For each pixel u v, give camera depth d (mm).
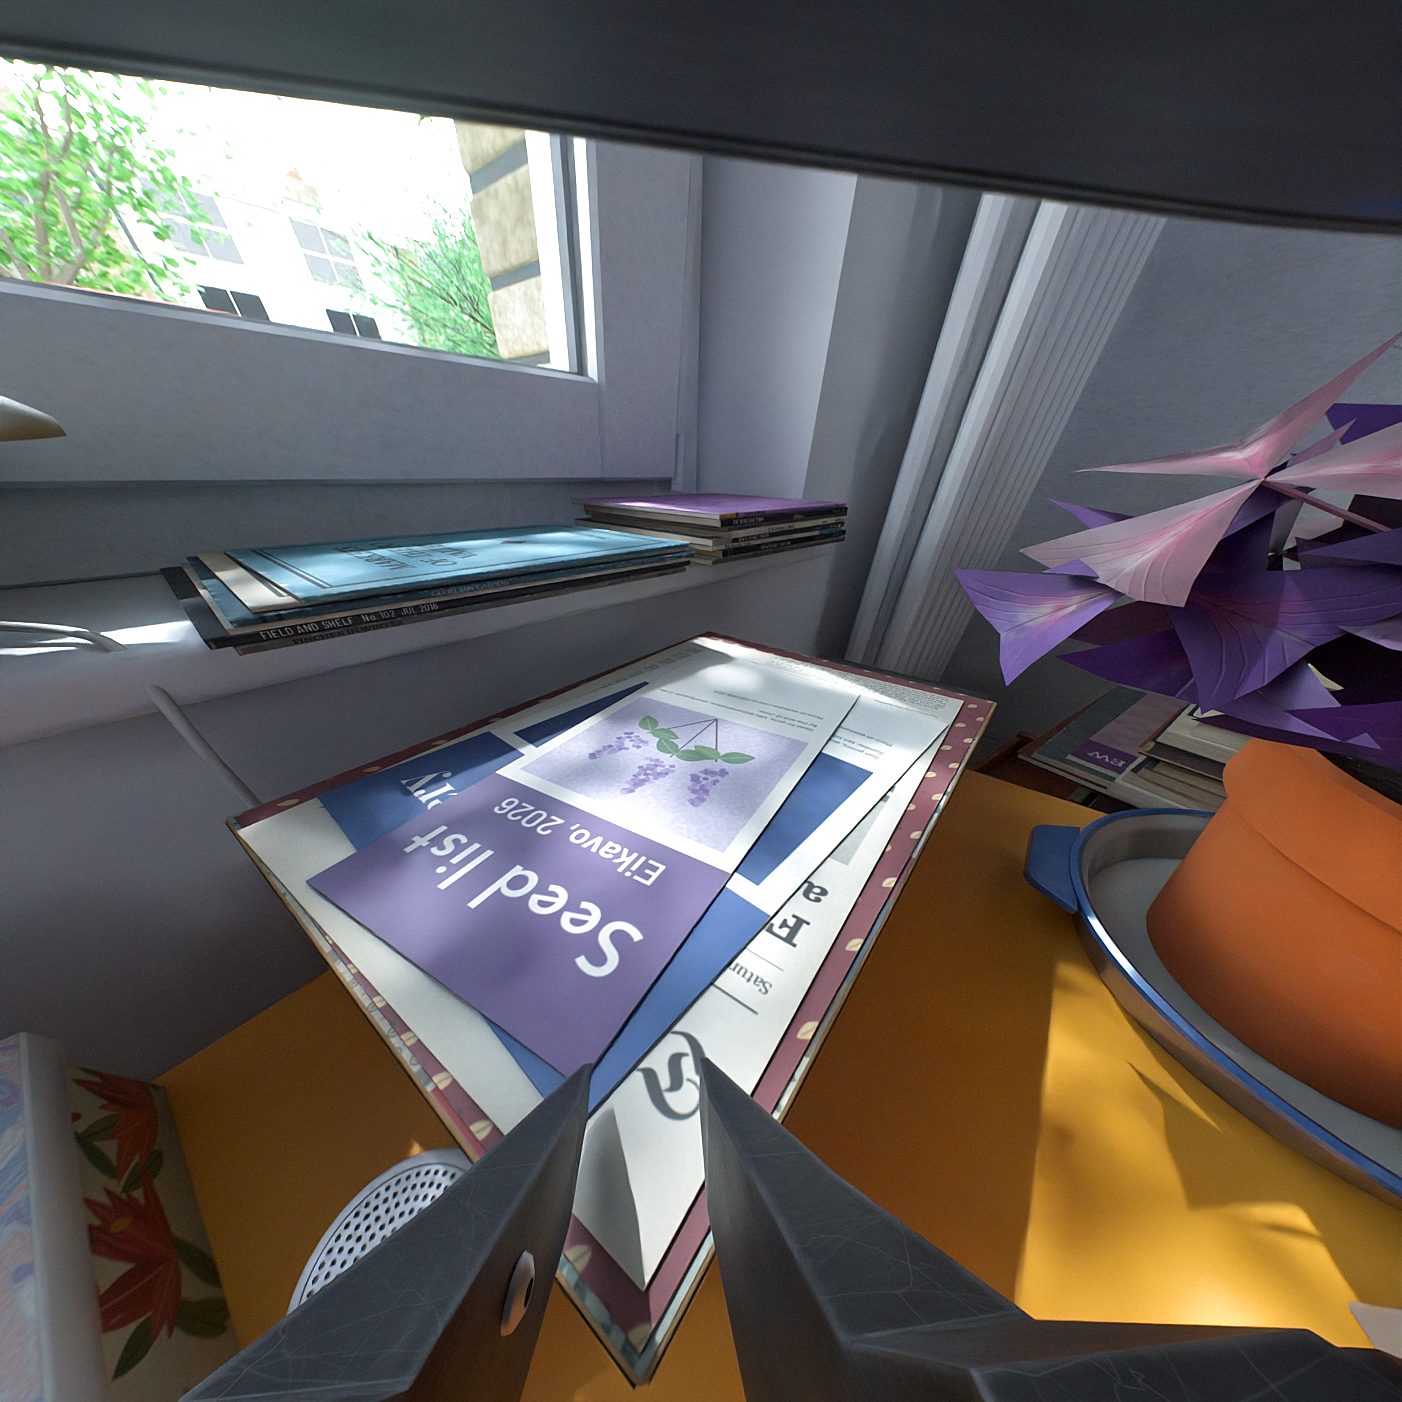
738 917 121
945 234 388
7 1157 110
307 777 232
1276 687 109
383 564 199
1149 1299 131
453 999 102
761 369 391
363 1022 190
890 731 207
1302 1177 155
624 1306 66
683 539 307
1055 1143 161
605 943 112
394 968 108
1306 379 614
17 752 159
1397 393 579
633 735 198
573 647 316
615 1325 65
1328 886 138
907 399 477
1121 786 443
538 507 378
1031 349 375
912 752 192
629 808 156
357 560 205
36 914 183
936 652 704
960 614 692
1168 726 429
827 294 335
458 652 258
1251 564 117
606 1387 117
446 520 333
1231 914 177
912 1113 168
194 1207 141
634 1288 67
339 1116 163
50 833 175
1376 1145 158
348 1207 117
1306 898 150
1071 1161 157
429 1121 163
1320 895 146
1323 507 106
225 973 252
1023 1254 138
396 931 114
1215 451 126
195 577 204
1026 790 338
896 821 156
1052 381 467
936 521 440
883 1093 173
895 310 390
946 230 386
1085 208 321
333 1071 175
